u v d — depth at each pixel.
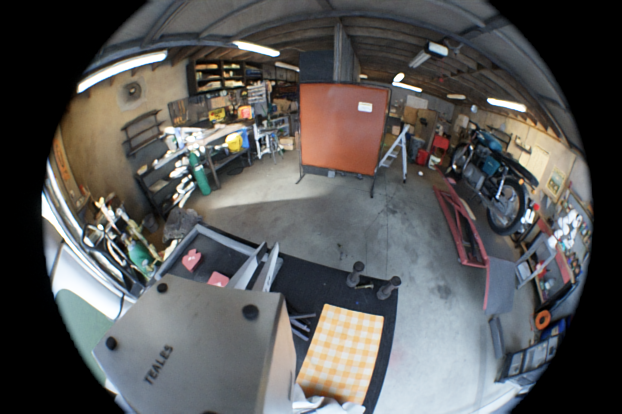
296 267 0.486
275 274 0.454
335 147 2.072
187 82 1.491
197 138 1.885
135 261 0.564
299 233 1.718
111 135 0.616
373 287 0.433
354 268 0.365
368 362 0.267
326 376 0.245
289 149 3.750
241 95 2.743
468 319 0.836
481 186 1.230
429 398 0.397
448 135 4.996
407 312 1.042
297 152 3.605
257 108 2.939
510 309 0.531
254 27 0.686
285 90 3.848
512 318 0.565
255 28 0.697
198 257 0.465
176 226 1.428
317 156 2.244
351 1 0.359
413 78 3.113
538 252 0.792
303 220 1.870
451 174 2.078
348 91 1.495
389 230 1.761
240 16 0.441
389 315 0.362
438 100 4.505
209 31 0.472
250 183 2.518
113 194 0.823
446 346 0.720
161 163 1.476
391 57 1.912
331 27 1.192
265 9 0.432
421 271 1.330
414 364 0.687
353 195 2.273
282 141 3.636
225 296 0.051
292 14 0.588
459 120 3.851
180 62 1.085
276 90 3.977
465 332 0.750
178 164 2.122
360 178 2.631
